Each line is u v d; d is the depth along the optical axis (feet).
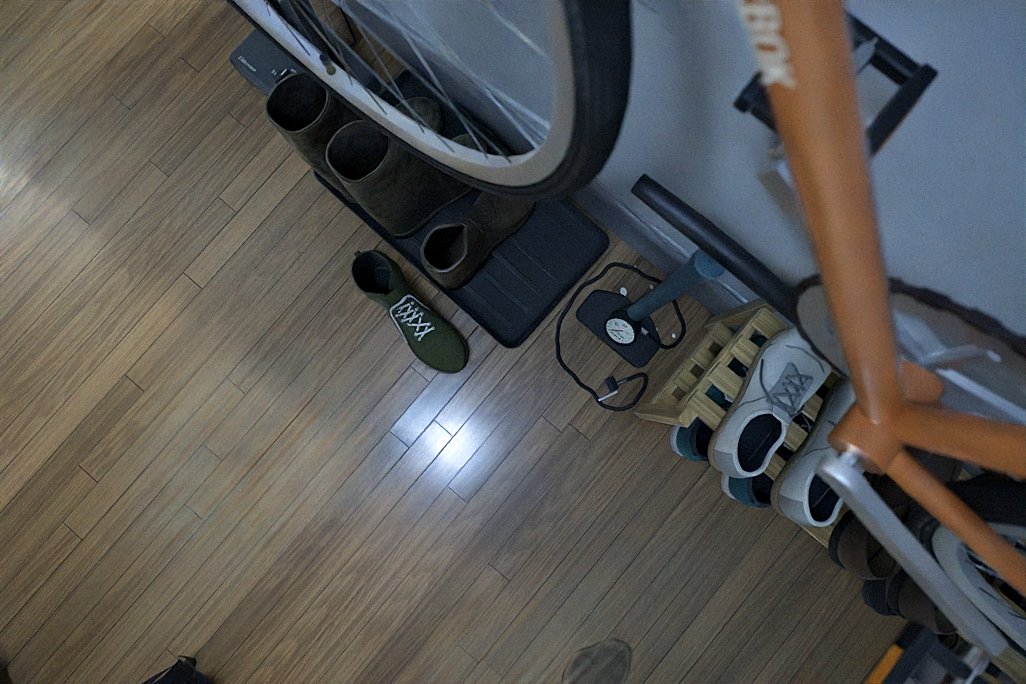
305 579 4.146
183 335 4.293
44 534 4.170
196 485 4.201
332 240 4.356
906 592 2.979
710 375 3.210
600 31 0.829
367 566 4.154
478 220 3.930
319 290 4.324
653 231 3.888
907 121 1.828
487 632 4.117
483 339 4.294
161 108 4.441
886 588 3.762
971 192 1.880
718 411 3.192
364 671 4.093
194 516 4.182
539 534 4.175
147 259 4.341
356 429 4.237
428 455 4.222
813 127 0.687
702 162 2.834
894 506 2.904
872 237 0.839
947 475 2.999
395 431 4.236
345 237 4.358
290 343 4.290
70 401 4.251
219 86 4.457
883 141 1.241
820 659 4.105
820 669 4.099
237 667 4.094
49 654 4.099
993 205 1.862
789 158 0.755
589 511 4.190
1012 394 2.628
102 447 4.223
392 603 4.133
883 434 1.263
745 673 4.096
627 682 4.090
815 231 0.841
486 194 4.124
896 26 1.601
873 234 0.835
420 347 4.071
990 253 2.035
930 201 2.031
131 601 4.131
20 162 4.403
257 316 4.306
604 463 4.219
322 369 4.274
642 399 4.259
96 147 4.414
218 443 4.227
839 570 4.157
